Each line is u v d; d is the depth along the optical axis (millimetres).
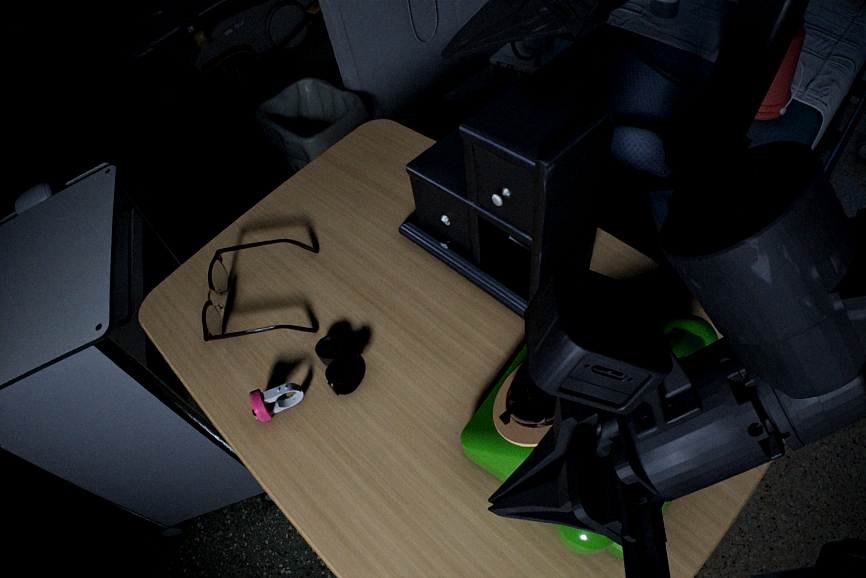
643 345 175
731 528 1182
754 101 439
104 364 805
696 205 172
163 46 2084
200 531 1482
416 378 594
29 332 779
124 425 957
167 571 1438
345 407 594
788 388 167
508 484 285
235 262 746
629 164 949
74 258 844
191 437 1067
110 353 781
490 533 494
